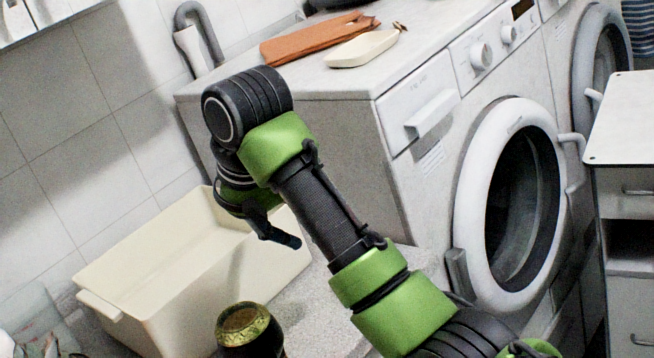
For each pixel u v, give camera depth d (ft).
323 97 2.992
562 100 4.454
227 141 1.930
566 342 5.049
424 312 1.719
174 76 4.107
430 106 3.033
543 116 3.802
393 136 2.892
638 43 6.203
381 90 2.806
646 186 3.350
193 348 2.744
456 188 3.443
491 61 3.401
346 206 1.847
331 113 3.019
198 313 2.752
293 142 1.845
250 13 4.544
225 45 4.402
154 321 2.578
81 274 3.184
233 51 4.461
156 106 4.025
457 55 3.260
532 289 3.949
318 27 4.052
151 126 4.011
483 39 3.460
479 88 3.491
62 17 2.450
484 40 3.470
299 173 1.862
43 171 3.479
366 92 2.775
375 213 3.232
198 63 4.115
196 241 3.735
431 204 3.211
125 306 3.309
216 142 2.012
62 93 3.524
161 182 4.107
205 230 3.787
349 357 2.573
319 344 2.673
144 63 3.925
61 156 3.557
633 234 4.017
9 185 3.329
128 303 3.328
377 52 3.141
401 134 2.938
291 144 1.840
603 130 3.686
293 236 2.580
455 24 3.262
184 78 4.169
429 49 3.069
